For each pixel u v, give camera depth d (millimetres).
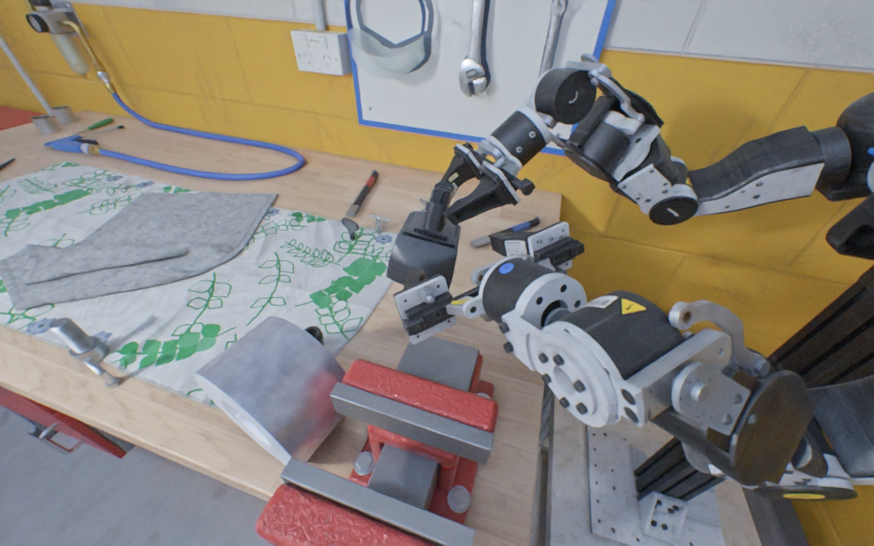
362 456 330
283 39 791
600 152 403
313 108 879
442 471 285
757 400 164
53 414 787
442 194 385
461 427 236
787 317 842
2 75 1160
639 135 418
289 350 295
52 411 779
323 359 304
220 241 610
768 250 756
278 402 271
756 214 718
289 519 194
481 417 244
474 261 605
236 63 865
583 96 377
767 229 730
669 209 450
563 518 672
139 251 549
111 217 661
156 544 975
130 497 1058
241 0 764
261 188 776
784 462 188
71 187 742
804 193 407
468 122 763
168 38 880
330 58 740
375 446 296
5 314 470
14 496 1048
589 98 381
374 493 204
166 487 1082
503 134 378
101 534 987
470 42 633
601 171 407
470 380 305
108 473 1105
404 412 243
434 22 662
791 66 562
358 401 247
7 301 488
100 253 543
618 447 770
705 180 454
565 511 681
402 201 757
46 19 874
